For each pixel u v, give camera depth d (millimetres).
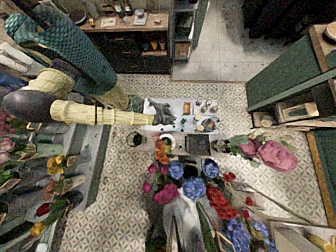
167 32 1200
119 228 1400
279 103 1201
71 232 1429
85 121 336
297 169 1420
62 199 1152
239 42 2003
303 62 973
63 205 1227
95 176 1470
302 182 1380
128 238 1366
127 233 1380
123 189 1515
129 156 1624
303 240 599
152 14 1156
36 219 1094
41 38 452
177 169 719
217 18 2193
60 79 454
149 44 1544
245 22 2088
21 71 1094
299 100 1157
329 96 783
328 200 1263
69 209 1122
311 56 917
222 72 1870
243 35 2037
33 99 255
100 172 1569
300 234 666
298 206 1321
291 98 1059
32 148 1054
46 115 279
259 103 1427
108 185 1543
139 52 1462
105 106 1623
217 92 1782
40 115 269
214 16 2213
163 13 1147
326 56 819
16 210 892
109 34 1233
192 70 1925
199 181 771
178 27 1479
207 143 529
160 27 1104
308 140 1482
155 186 1225
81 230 1426
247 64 1873
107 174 1582
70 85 539
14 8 975
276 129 1477
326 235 656
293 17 1612
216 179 1096
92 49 621
